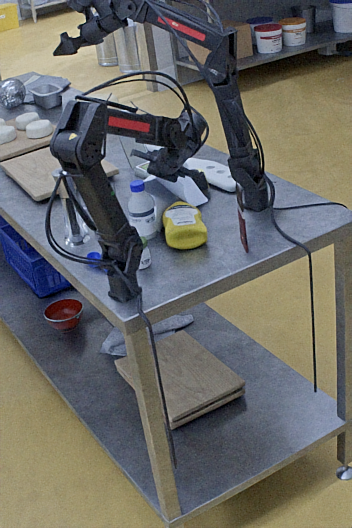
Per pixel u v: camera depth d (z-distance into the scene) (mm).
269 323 2997
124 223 1534
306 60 6240
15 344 3105
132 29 6316
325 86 5549
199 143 1646
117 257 1569
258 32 5603
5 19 9387
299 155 4439
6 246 3150
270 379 2318
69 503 2292
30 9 10032
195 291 1605
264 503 2191
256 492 2235
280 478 2271
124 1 1716
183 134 1597
